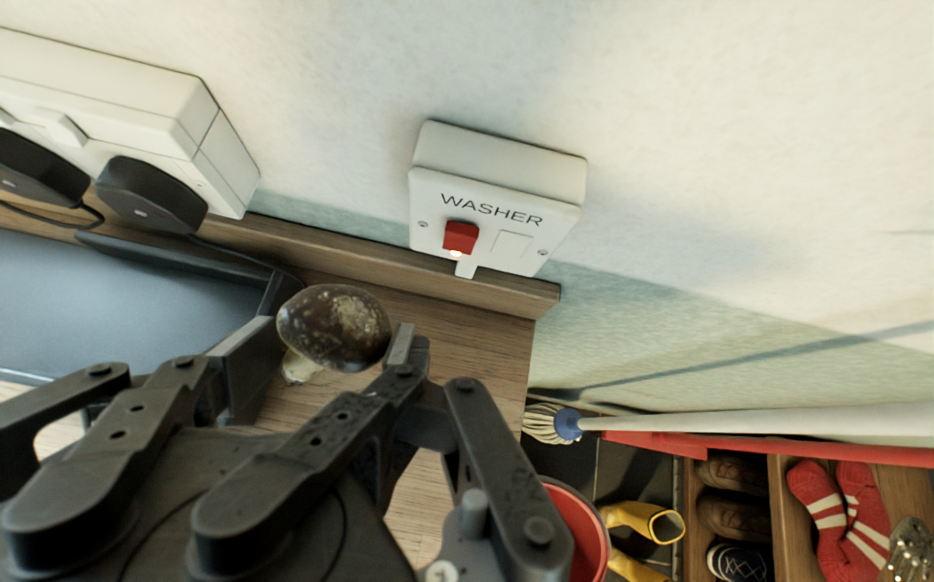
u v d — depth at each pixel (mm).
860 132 156
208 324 363
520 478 79
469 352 394
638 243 266
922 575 823
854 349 368
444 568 67
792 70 138
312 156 244
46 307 349
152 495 71
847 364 411
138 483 70
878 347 353
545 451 1241
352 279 402
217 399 120
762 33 129
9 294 349
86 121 186
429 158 183
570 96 166
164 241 388
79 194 237
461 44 153
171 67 195
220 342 137
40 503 58
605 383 788
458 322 402
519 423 378
